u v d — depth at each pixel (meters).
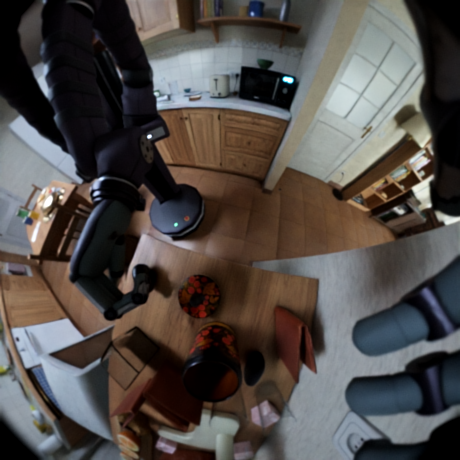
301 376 0.131
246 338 0.175
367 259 0.124
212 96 0.678
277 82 0.485
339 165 1.214
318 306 0.199
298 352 0.102
